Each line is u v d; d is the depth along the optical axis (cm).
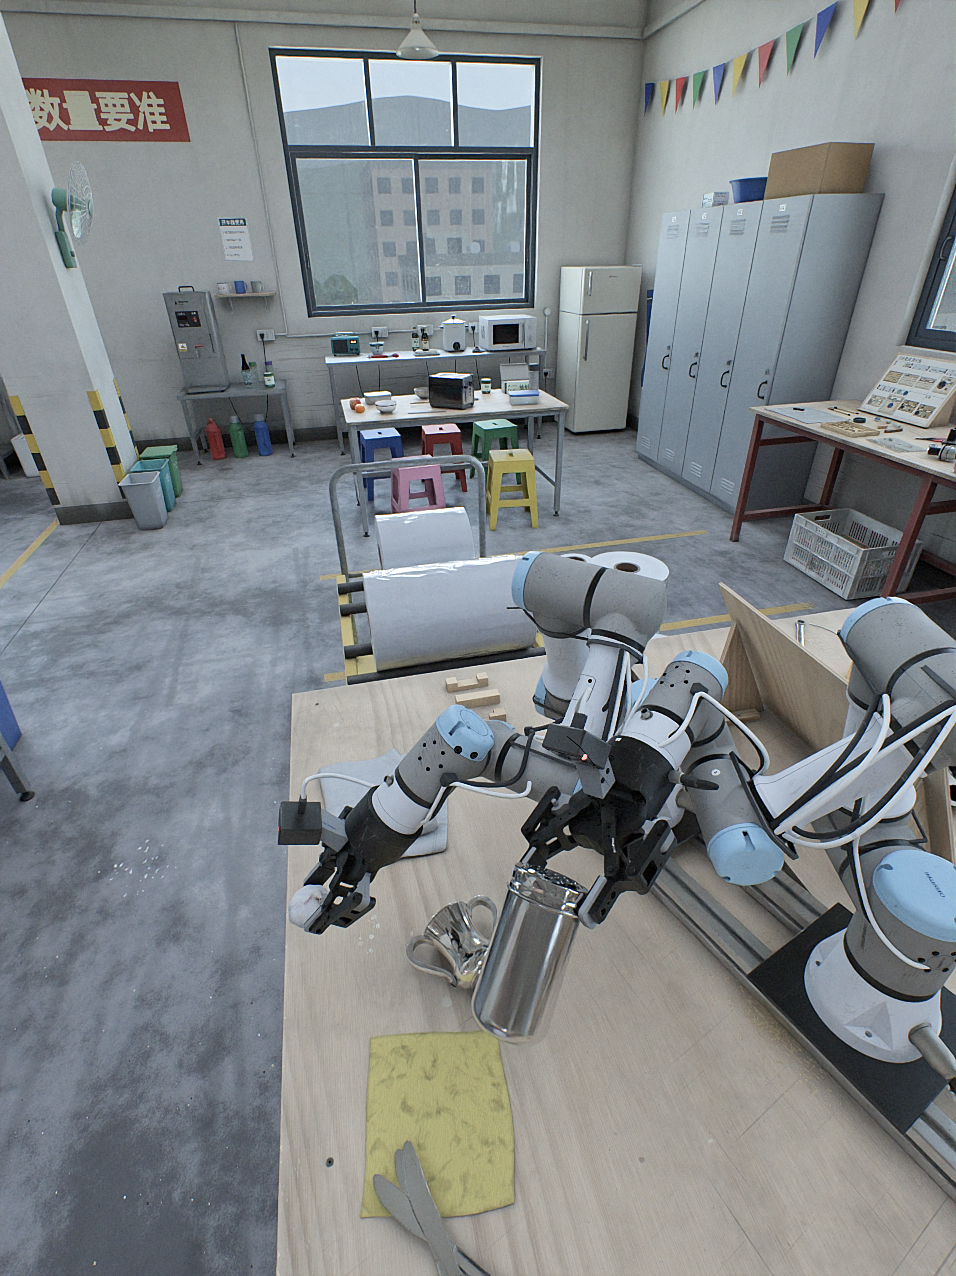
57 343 381.7
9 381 385.9
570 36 506.2
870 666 57.8
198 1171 125.1
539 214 566.7
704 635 144.5
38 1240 116.7
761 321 367.0
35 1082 139.3
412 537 196.7
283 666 279.2
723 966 77.9
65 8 432.1
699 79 454.0
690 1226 57.3
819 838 51.8
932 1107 61.4
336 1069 69.0
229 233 520.8
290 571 363.7
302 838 63.2
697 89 457.5
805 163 330.2
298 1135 63.8
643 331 587.6
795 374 367.9
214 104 478.0
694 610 314.5
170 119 476.3
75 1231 117.7
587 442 594.4
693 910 80.2
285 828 62.3
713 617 308.0
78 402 400.2
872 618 59.4
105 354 428.7
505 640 169.1
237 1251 114.9
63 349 383.9
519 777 65.2
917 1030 62.1
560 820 57.1
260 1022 149.2
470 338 607.1
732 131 432.5
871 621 59.3
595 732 66.2
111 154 478.9
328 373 593.6
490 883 88.9
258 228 523.8
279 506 459.4
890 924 59.1
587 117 537.6
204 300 508.3
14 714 253.5
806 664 89.9
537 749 67.6
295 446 604.7
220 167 497.9
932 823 80.9
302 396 598.6
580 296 554.1
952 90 287.2
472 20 487.9
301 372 587.7
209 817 204.5
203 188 502.1
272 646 293.8
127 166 484.6
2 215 345.9
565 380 615.1
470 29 487.4
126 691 265.5
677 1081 67.3
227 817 204.3
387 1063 69.2
